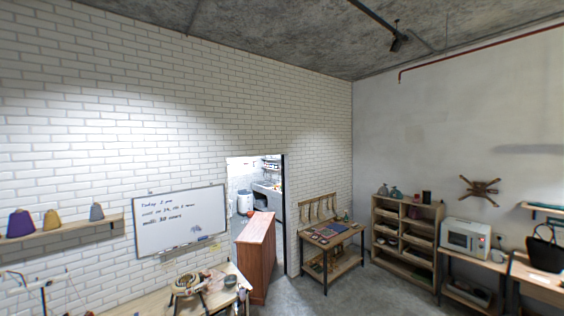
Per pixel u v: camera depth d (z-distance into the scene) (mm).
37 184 1453
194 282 1672
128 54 1742
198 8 1603
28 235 1340
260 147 2620
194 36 2062
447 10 1773
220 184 2283
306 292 2776
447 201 2746
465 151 2559
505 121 2266
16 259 1411
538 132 2087
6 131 1360
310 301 2618
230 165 5890
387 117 3325
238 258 2586
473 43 2415
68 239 1564
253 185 6162
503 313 2355
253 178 6390
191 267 2141
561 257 1792
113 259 1738
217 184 2261
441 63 2698
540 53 2045
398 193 3028
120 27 1702
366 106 3616
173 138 1983
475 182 2489
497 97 2304
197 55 2090
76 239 1591
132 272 1826
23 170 1413
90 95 1606
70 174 1555
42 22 1437
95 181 1643
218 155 2274
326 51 2496
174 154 1996
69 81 1529
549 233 2074
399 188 3246
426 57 2783
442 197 2788
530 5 1747
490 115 2358
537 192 2119
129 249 1803
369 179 3664
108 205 1702
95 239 1658
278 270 3271
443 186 2771
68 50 1522
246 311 1893
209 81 2177
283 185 3059
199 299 1790
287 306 2549
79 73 1563
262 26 1922
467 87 2504
